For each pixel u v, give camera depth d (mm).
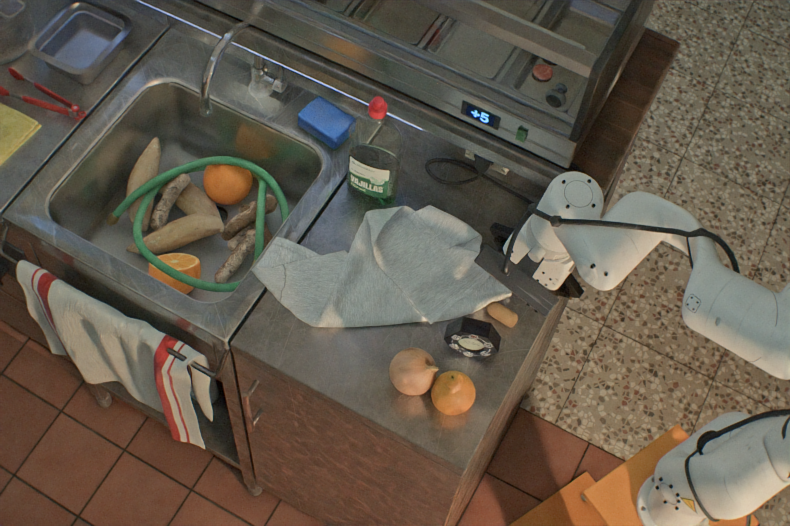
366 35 1671
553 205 1264
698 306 1157
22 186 1799
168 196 1977
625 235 1250
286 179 2017
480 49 1721
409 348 1614
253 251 1995
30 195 1789
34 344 2574
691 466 1298
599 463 2510
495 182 1859
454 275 1742
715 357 2685
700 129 3092
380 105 1617
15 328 2593
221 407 2330
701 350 2693
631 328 2714
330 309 1684
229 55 1986
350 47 1672
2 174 1808
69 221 1896
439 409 1599
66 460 2421
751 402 2622
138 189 1955
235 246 1957
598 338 2693
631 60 1785
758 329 1106
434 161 1877
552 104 1520
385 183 1758
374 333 1692
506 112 1606
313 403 1689
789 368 1090
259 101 1937
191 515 2375
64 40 1965
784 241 2897
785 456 1220
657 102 3136
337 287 1710
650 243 1268
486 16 1484
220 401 2338
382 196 1792
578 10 1785
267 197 1955
